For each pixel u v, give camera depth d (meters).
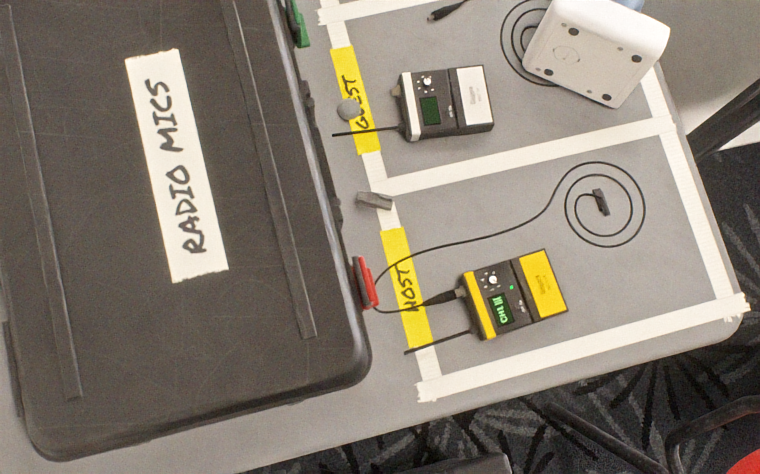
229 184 0.686
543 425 1.524
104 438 0.639
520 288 0.799
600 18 0.763
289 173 0.692
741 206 1.648
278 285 0.670
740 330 1.591
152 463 0.756
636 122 0.866
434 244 0.821
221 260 0.671
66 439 0.632
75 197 0.674
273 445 0.767
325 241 0.681
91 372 0.644
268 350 0.658
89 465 0.752
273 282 0.670
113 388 0.643
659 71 0.882
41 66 0.697
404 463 1.491
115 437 0.643
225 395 0.648
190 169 0.686
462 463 1.167
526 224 0.833
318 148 0.734
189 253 0.670
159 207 0.677
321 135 0.838
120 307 0.657
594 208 0.842
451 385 0.791
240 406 0.661
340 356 0.661
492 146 0.849
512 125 0.856
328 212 0.692
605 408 1.539
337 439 0.774
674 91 1.441
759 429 1.551
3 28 0.699
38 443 0.633
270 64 0.713
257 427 0.770
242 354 0.656
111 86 0.698
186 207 0.679
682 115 1.431
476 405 0.791
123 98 0.696
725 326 0.824
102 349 0.649
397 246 0.817
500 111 0.858
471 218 0.830
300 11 0.867
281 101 0.706
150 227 0.673
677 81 1.445
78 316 0.653
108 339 0.651
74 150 0.683
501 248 0.826
